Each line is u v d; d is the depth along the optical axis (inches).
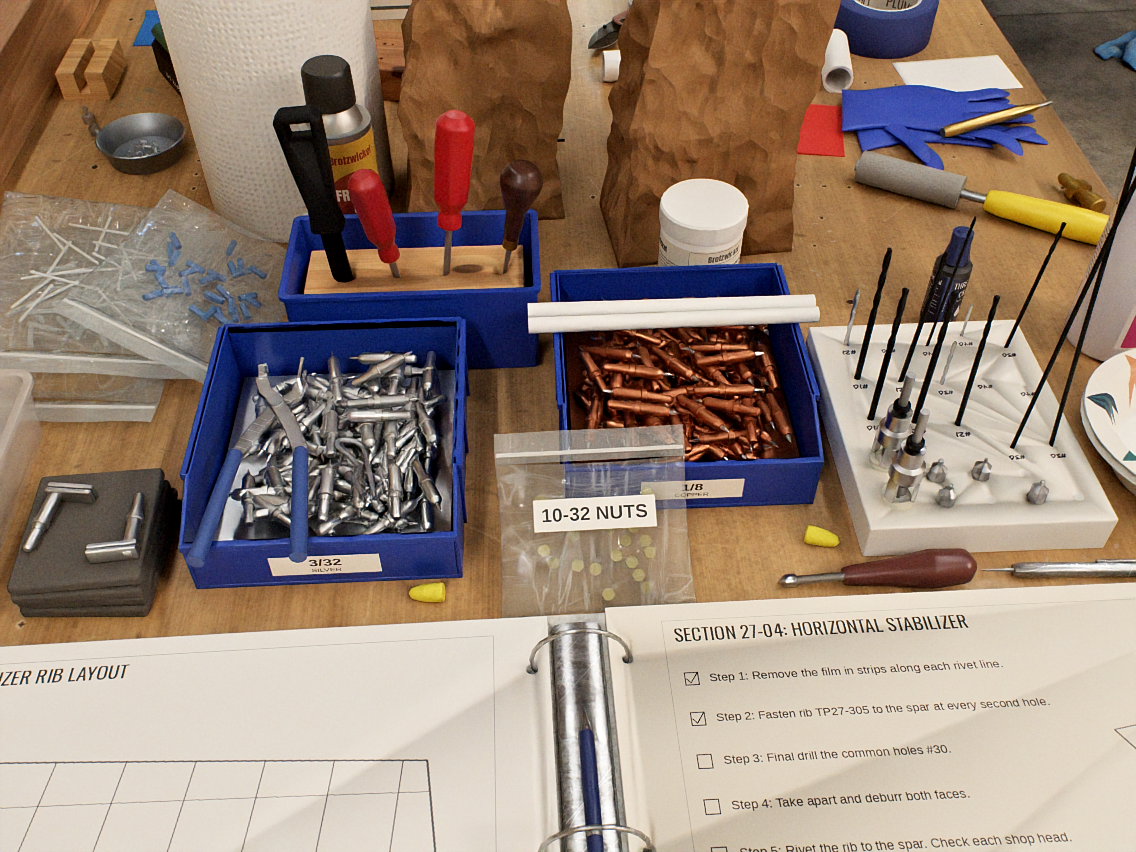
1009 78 49.84
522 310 35.07
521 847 25.08
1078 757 26.30
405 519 30.88
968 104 47.35
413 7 39.78
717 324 33.84
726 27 35.33
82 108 48.50
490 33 37.75
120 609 29.81
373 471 31.85
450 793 25.98
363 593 30.53
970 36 52.63
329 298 34.24
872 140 45.99
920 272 40.27
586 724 26.90
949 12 54.35
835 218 42.63
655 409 32.06
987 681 27.70
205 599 30.43
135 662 28.51
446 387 34.98
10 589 28.99
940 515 30.73
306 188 33.53
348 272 36.19
